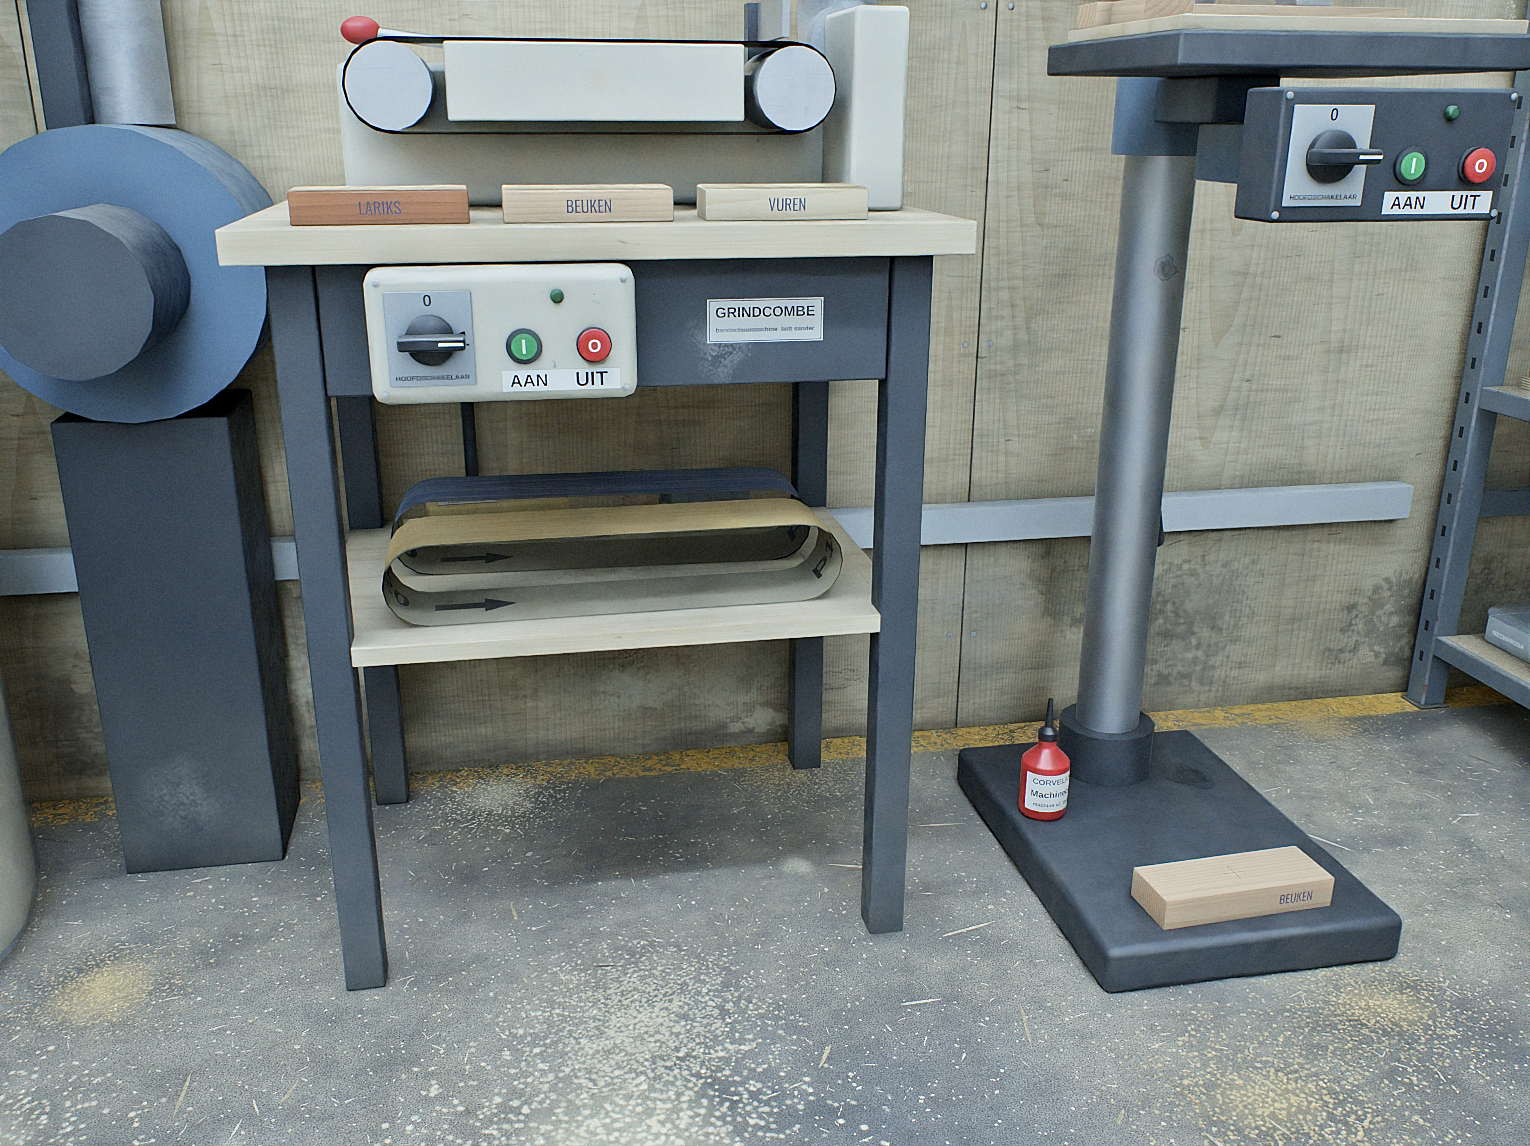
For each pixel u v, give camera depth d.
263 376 1.643
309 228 1.116
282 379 1.178
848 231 1.198
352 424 1.593
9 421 1.606
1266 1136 1.192
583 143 1.384
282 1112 1.217
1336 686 2.087
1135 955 1.371
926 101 1.685
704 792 1.795
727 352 1.249
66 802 1.762
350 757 1.303
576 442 1.742
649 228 1.165
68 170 1.326
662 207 1.191
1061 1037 1.320
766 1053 1.296
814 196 1.212
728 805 1.762
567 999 1.374
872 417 1.805
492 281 1.129
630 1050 1.297
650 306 1.222
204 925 1.497
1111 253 1.794
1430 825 1.718
